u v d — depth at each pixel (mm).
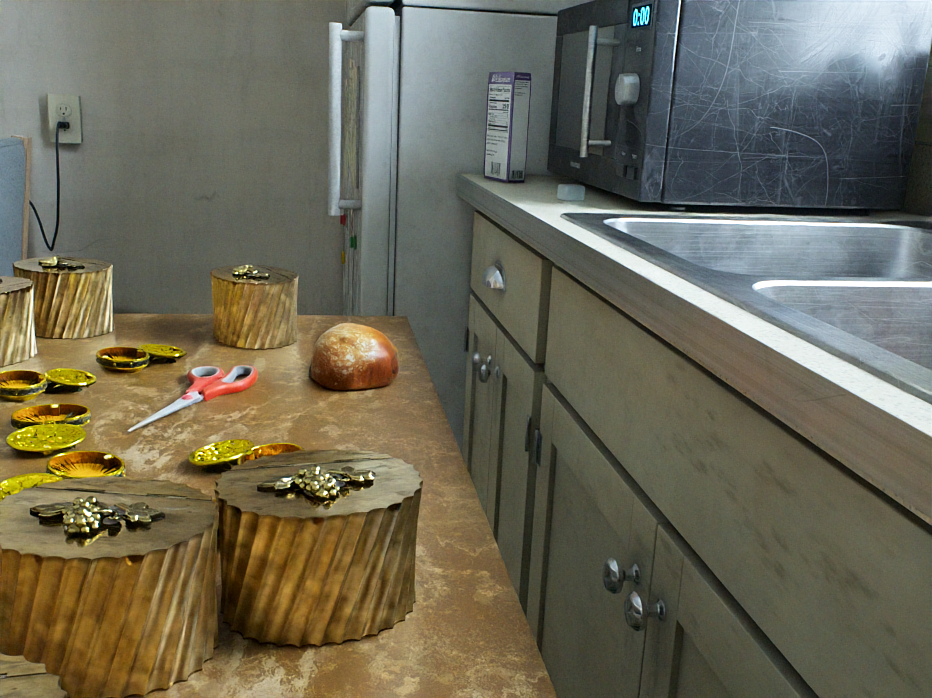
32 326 1086
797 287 790
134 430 875
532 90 1710
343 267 2469
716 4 1183
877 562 521
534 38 1686
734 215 1261
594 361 1020
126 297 2468
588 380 1042
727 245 1185
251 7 2330
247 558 542
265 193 2455
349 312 2169
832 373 527
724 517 708
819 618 579
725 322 637
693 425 764
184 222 2441
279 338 1170
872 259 1222
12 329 1048
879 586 520
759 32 1202
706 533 740
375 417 940
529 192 1437
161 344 1162
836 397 506
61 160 2352
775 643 633
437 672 532
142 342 1167
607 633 1000
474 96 1696
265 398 981
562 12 1598
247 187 2444
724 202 1256
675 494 801
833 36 1219
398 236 1742
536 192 1442
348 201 1748
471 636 569
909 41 1238
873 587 525
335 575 544
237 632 561
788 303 792
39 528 499
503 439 1511
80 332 1169
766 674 644
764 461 647
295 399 982
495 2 1658
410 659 543
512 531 1447
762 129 1237
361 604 556
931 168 1358
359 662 538
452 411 1853
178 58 2333
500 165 1586
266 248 2494
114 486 554
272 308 1154
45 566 473
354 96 1849
